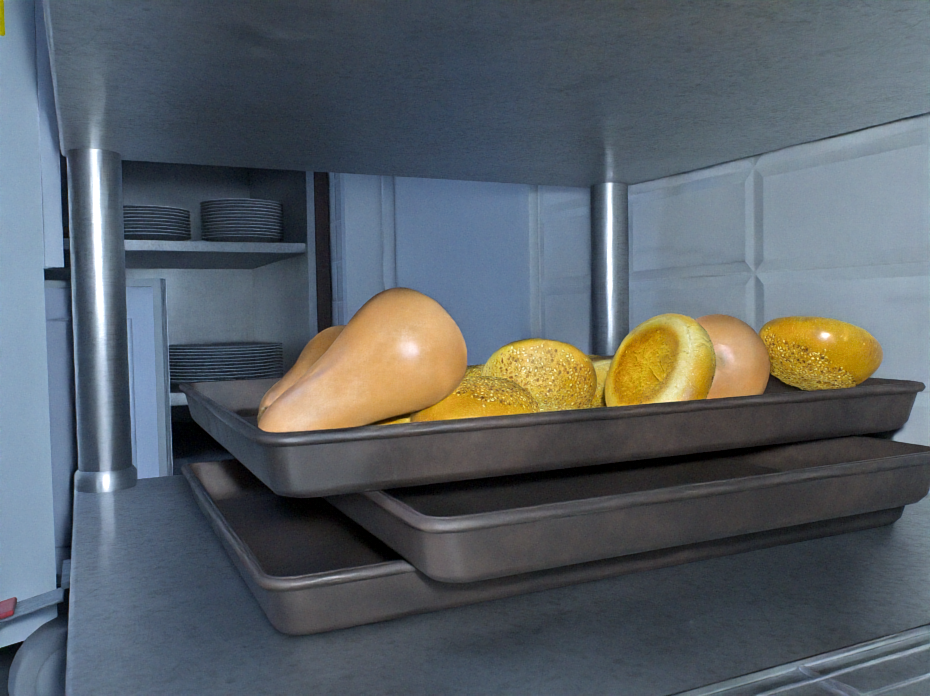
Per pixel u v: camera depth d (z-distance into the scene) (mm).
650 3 353
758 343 506
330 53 413
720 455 567
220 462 605
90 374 638
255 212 2031
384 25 374
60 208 835
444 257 1694
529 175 792
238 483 608
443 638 340
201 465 599
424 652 327
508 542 317
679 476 502
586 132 606
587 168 759
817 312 709
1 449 793
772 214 751
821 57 434
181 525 534
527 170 764
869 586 394
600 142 643
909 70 461
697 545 427
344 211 1908
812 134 627
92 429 640
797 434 452
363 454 340
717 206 815
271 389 510
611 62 436
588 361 495
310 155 674
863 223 664
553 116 554
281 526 515
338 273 2018
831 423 462
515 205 1412
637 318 939
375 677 305
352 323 420
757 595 385
